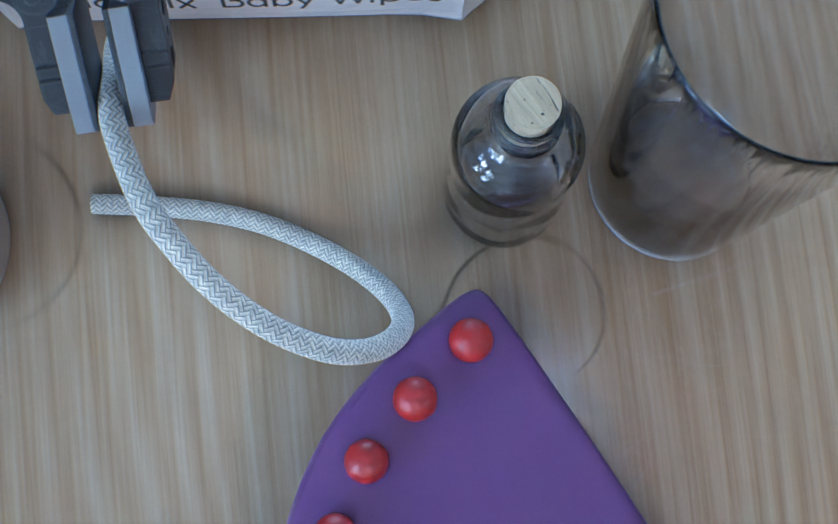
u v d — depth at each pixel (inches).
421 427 14.49
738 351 16.80
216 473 16.30
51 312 16.63
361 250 16.92
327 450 14.42
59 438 16.31
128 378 16.50
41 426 16.34
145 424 16.39
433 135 17.26
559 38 17.58
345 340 13.48
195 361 16.57
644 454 16.50
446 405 14.54
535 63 17.50
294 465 16.35
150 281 16.76
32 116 17.15
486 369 14.64
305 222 16.97
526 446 14.49
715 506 16.39
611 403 16.62
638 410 16.61
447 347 14.68
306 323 16.71
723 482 16.46
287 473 16.32
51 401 16.41
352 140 17.21
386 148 17.20
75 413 16.39
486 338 14.39
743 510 16.39
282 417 16.46
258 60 17.39
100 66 13.06
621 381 16.68
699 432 16.58
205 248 16.86
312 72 17.38
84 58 12.21
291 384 16.55
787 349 16.83
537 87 13.24
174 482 16.25
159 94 12.69
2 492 16.15
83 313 16.65
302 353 13.04
